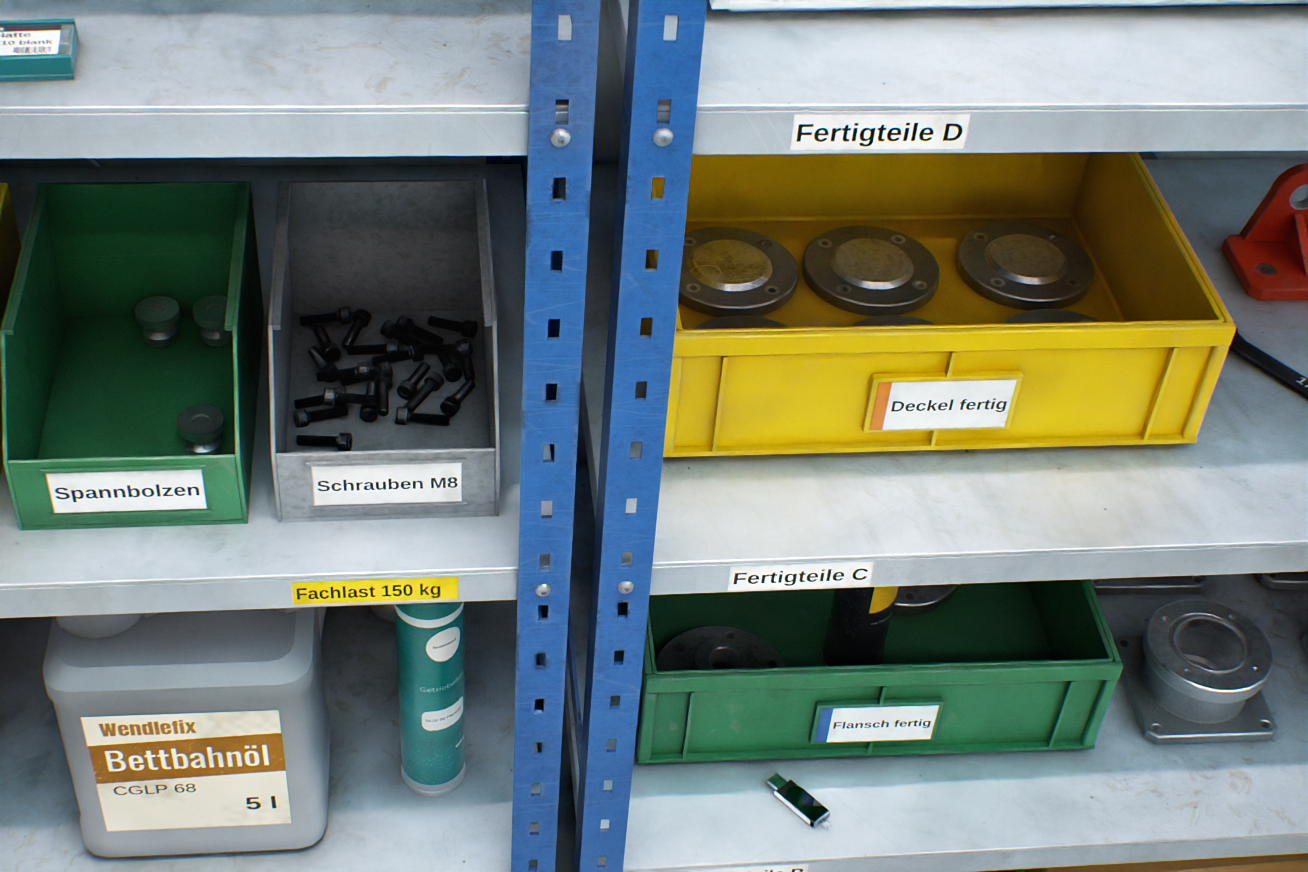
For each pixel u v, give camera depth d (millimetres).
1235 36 1065
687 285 1405
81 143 946
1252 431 1352
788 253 1446
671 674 1451
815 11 1056
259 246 1449
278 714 1323
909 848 1483
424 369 1330
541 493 1148
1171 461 1320
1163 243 1346
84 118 936
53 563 1176
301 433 1279
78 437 1262
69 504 1185
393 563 1195
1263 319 1458
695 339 1205
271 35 997
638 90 954
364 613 1640
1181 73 1028
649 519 1174
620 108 1543
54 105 931
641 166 986
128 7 1011
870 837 1489
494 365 1194
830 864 1477
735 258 1429
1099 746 1576
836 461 1298
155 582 1173
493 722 1555
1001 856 1496
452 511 1227
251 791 1381
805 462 1295
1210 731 1581
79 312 1359
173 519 1204
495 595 1215
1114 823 1514
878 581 1246
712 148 989
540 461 1129
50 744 1508
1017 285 1432
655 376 1091
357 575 1188
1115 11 1079
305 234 1333
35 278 1254
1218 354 1264
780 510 1256
